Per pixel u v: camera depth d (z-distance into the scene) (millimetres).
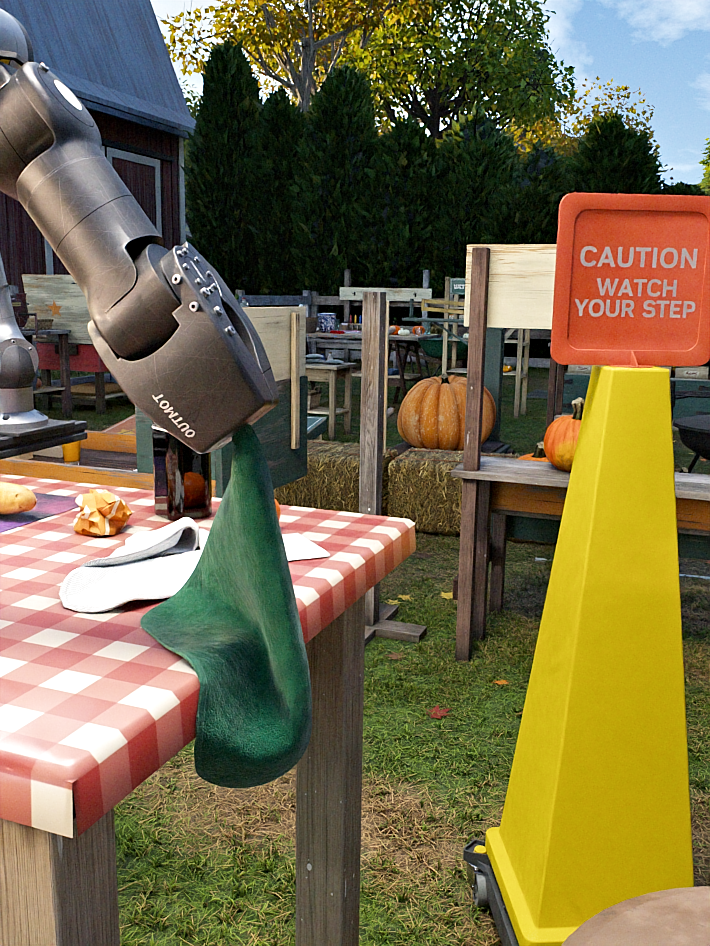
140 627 664
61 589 713
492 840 1668
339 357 14736
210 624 660
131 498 1070
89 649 622
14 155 586
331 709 977
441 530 4286
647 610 1386
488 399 5765
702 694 2637
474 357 2647
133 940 1595
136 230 582
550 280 2573
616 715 1401
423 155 14782
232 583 658
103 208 577
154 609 684
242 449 607
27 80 572
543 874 1424
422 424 5685
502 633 3071
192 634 645
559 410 6345
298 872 1034
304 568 812
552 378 5965
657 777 1418
